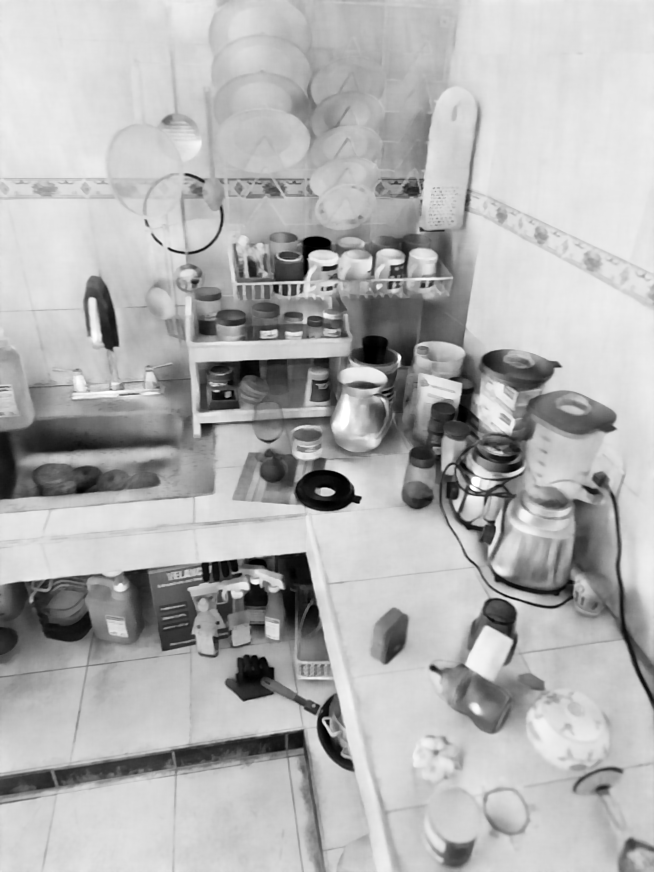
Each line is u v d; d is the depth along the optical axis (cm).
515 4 132.0
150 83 147.7
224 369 168.5
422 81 158.4
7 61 140.4
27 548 125.7
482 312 159.5
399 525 132.8
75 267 167.2
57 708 181.5
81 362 181.9
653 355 98.1
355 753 95.9
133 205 153.4
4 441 160.4
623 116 101.1
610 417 100.3
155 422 173.7
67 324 175.1
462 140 149.6
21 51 139.9
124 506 135.5
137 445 176.0
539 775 86.6
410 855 77.3
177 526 130.2
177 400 177.5
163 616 191.8
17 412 157.2
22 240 161.1
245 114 141.6
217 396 167.5
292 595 222.9
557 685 99.4
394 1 147.9
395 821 80.7
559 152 120.0
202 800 169.6
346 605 112.7
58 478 157.4
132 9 139.5
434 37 153.6
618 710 95.8
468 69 150.9
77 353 180.2
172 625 195.0
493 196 148.8
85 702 183.5
